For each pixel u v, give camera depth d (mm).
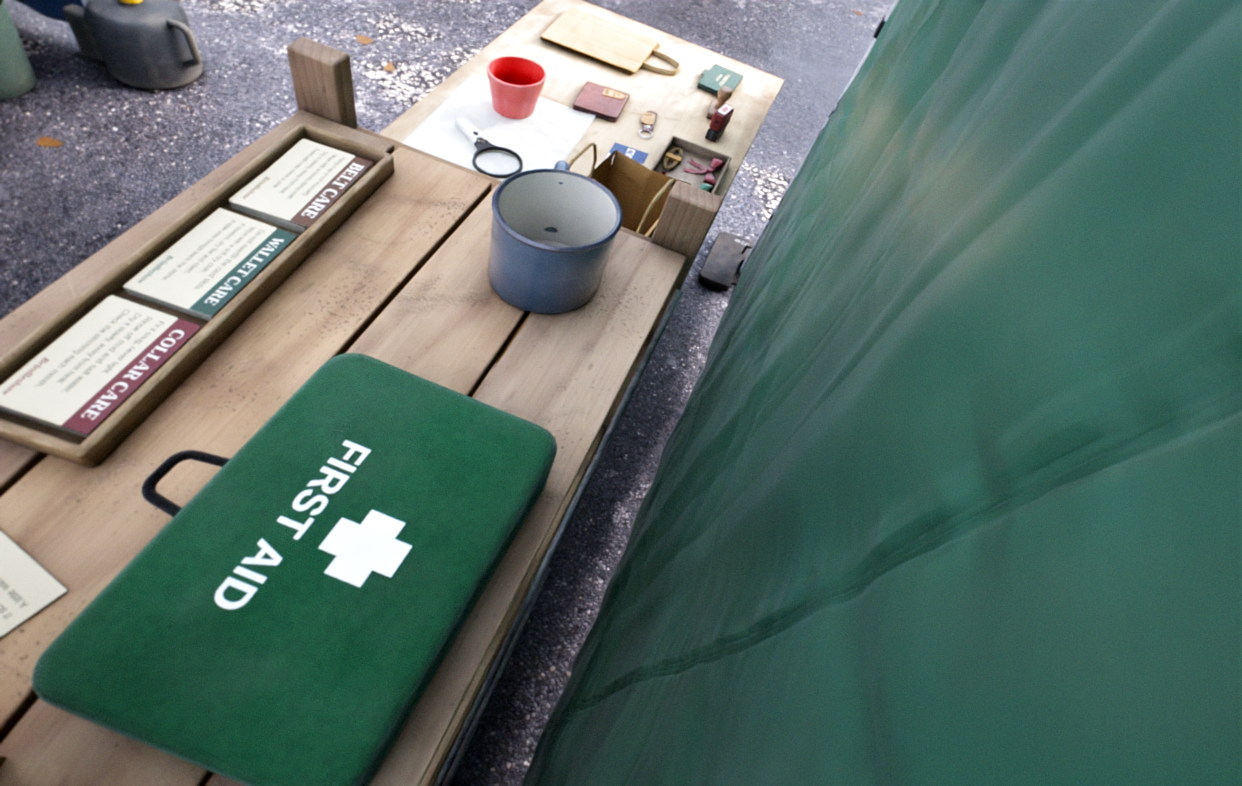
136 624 277
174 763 298
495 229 454
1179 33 269
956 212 435
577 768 729
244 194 479
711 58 1705
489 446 367
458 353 465
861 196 762
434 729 332
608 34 1616
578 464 439
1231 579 149
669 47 1684
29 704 301
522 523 395
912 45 880
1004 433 253
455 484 350
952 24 745
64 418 358
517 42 1524
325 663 287
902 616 265
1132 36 328
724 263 2284
